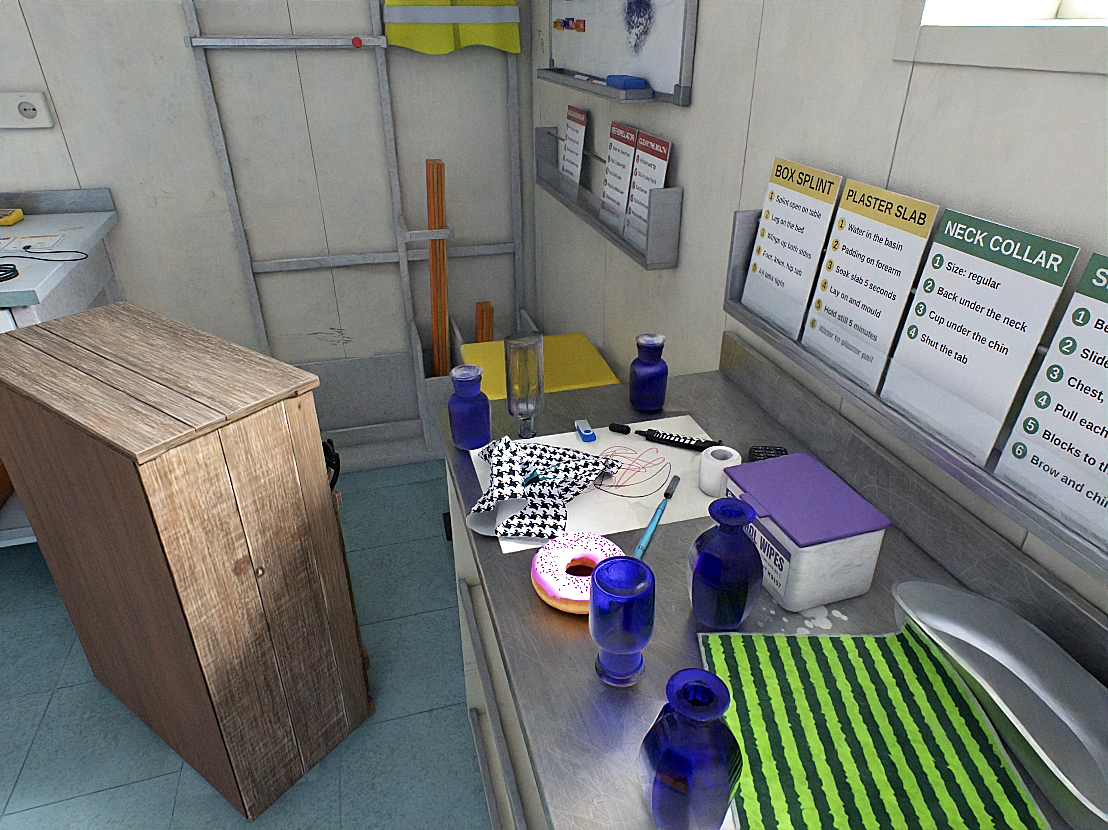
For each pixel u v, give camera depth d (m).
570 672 0.674
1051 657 0.649
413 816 1.373
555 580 0.732
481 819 1.367
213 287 2.244
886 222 0.800
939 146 0.752
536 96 2.191
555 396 1.159
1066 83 0.619
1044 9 0.781
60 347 1.282
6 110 1.887
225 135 2.069
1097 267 0.587
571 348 1.825
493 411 1.116
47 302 1.625
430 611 1.837
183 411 1.077
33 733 1.544
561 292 2.214
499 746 0.982
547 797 0.569
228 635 1.200
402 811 1.382
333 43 1.924
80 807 1.401
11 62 1.877
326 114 2.113
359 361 2.461
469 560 1.259
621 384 1.196
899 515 0.855
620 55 1.484
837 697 0.646
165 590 1.127
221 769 1.334
